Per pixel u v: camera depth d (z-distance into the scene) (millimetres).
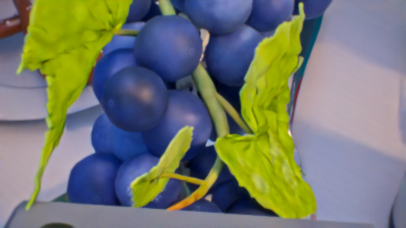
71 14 144
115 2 158
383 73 501
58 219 122
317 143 462
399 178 445
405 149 459
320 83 495
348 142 463
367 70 503
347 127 471
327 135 466
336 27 530
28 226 118
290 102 466
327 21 534
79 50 145
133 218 125
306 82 496
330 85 494
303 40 506
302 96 488
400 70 502
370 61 508
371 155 456
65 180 445
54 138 135
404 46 517
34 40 132
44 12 135
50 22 137
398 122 473
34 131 470
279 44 171
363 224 131
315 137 465
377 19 535
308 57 493
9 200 436
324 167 450
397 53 513
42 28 134
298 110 480
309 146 461
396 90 491
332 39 522
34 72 496
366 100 485
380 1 548
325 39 522
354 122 473
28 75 494
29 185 443
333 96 488
